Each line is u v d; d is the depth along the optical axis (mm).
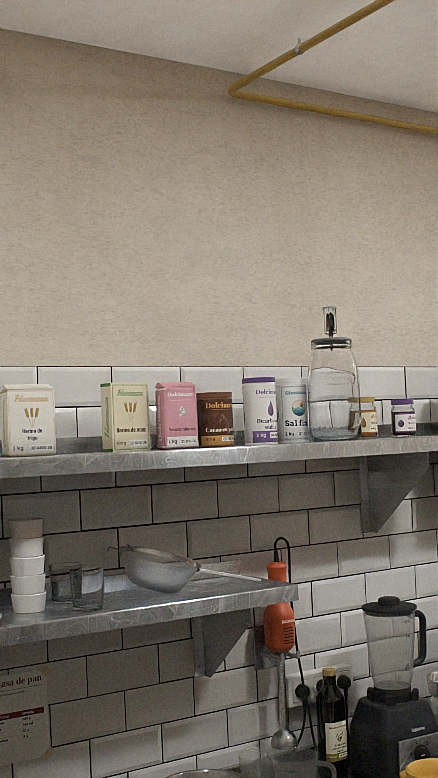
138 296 2568
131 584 2478
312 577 2805
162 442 2376
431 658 3034
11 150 2402
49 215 2446
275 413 2528
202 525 2619
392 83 2923
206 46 2585
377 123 3016
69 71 2502
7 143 2398
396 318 3056
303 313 2859
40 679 2342
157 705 2510
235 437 2676
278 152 2849
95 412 2471
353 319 2960
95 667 2425
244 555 2687
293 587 2431
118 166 2561
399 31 2535
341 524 2874
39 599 2191
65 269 2460
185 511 2593
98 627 2141
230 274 2729
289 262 2844
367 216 3019
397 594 2975
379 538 2952
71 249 2473
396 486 2831
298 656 2630
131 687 2477
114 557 2473
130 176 2578
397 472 2827
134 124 2595
